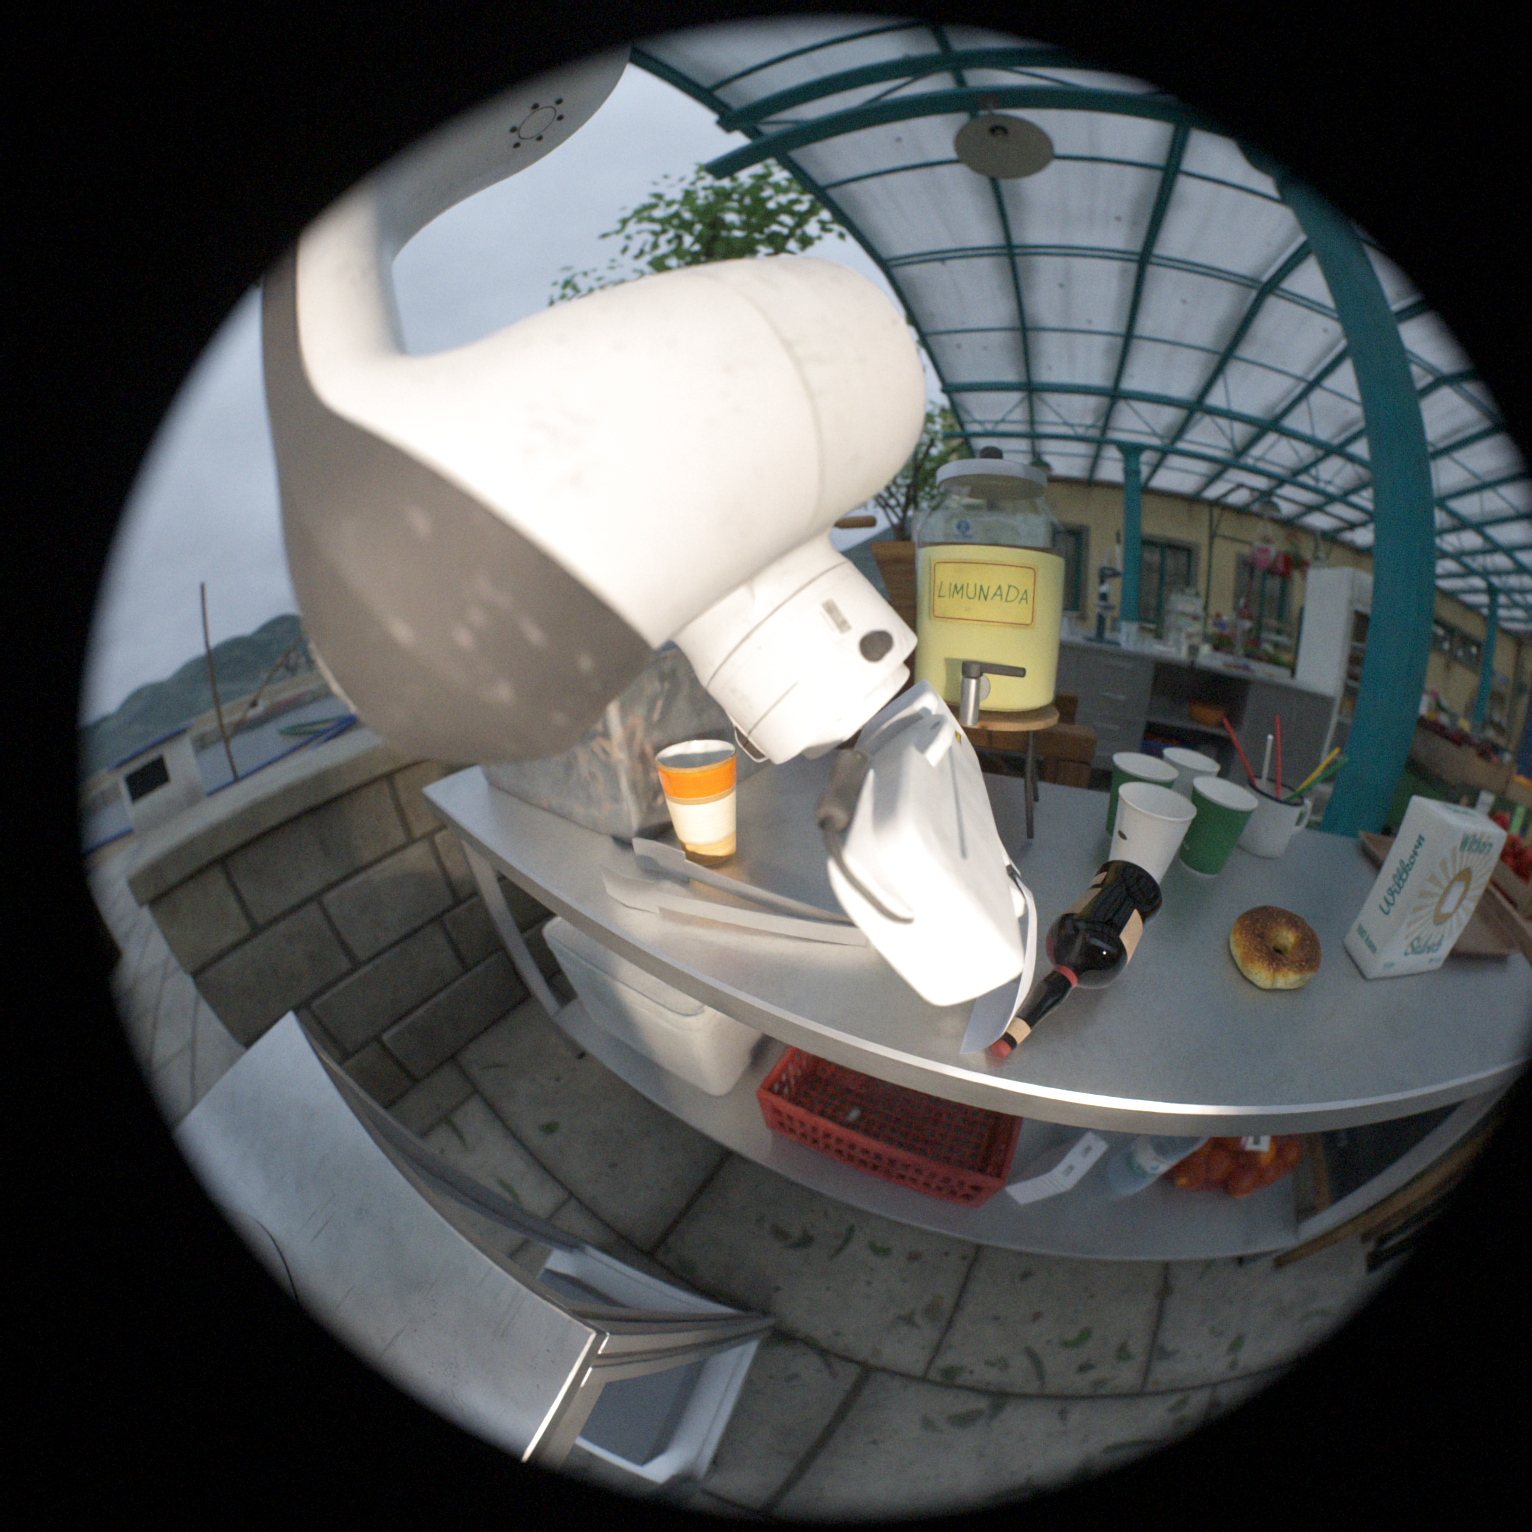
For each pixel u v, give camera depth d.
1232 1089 0.151
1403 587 0.405
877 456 0.097
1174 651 2.307
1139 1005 0.234
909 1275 0.446
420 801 0.732
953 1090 0.219
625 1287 0.317
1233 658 2.204
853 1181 0.529
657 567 0.073
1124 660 2.114
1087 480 6.280
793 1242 0.520
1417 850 0.140
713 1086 0.657
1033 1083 0.197
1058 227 1.213
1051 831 0.467
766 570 0.143
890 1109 0.664
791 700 0.162
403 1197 0.081
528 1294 0.067
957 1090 0.217
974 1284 0.408
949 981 0.131
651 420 0.055
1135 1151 0.417
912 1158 0.451
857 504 0.117
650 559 0.070
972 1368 0.235
